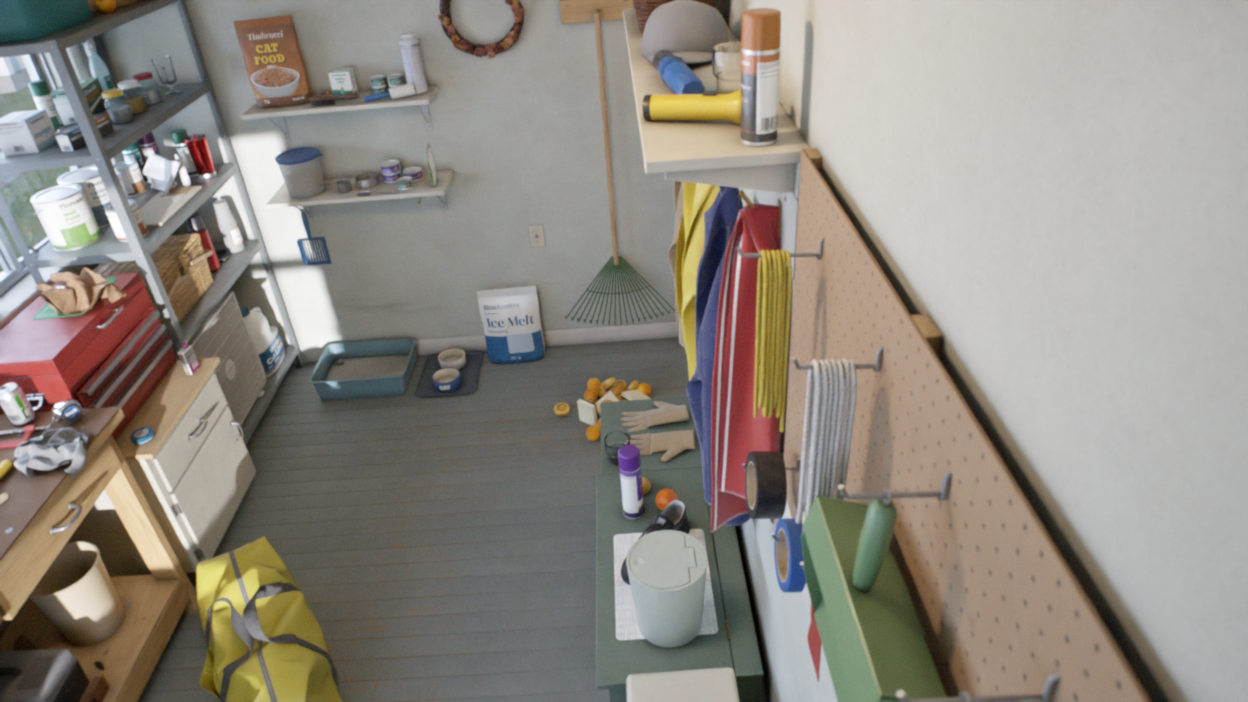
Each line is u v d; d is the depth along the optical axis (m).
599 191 3.746
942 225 0.728
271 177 3.652
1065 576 0.508
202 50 3.335
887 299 0.832
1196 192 0.396
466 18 3.308
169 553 2.687
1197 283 0.400
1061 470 0.548
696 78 1.398
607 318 4.125
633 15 2.136
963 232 0.683
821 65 1.112
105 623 2.512
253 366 3.707
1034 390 0.579
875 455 0.913
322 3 3.254
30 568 2.030
